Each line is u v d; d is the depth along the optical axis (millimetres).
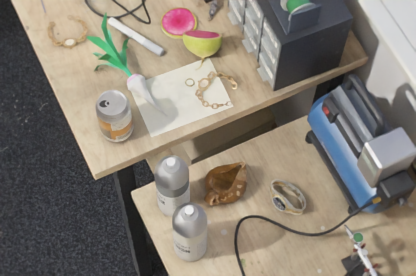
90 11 1790
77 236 2518
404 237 1683
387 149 1518
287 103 2442
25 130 2669
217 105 1688
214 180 1726
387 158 1510
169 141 1660
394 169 1543
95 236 2519
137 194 1718
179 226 1506
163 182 1550
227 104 1696
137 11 1791
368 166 1551
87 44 1754
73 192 2579
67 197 2572
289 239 1679
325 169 1745
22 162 2621
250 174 1739
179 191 1581
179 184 1554
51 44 1754
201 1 1803
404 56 1573
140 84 1679
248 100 1700
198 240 1551
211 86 1713
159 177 1549
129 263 2484
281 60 1602
